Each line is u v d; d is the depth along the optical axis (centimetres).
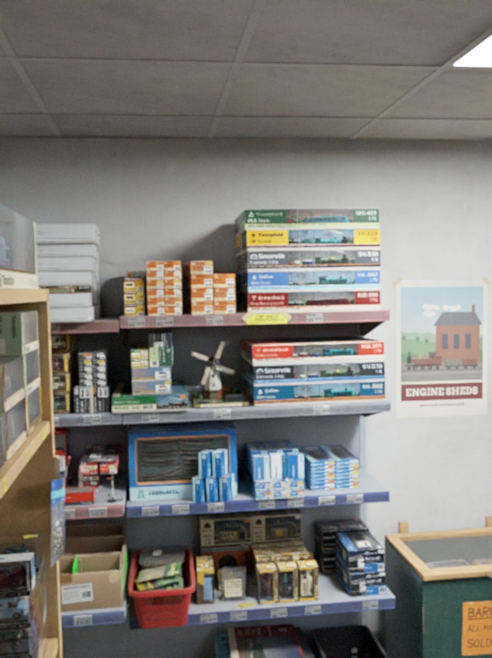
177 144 288.1
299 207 296.2
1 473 81.3
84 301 242.4
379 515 308.3
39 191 281.9
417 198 302.7
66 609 234.7
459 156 304.2
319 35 175.0
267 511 295.6
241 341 288.0
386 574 297.5
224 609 258.4
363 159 298.7
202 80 210.5
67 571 249.4
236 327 292.5
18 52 182.8
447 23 168.8
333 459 272.4
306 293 258.1
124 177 286.0
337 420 300.4
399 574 281.3
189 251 291.1
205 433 263.4
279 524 290.6
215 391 266.0
